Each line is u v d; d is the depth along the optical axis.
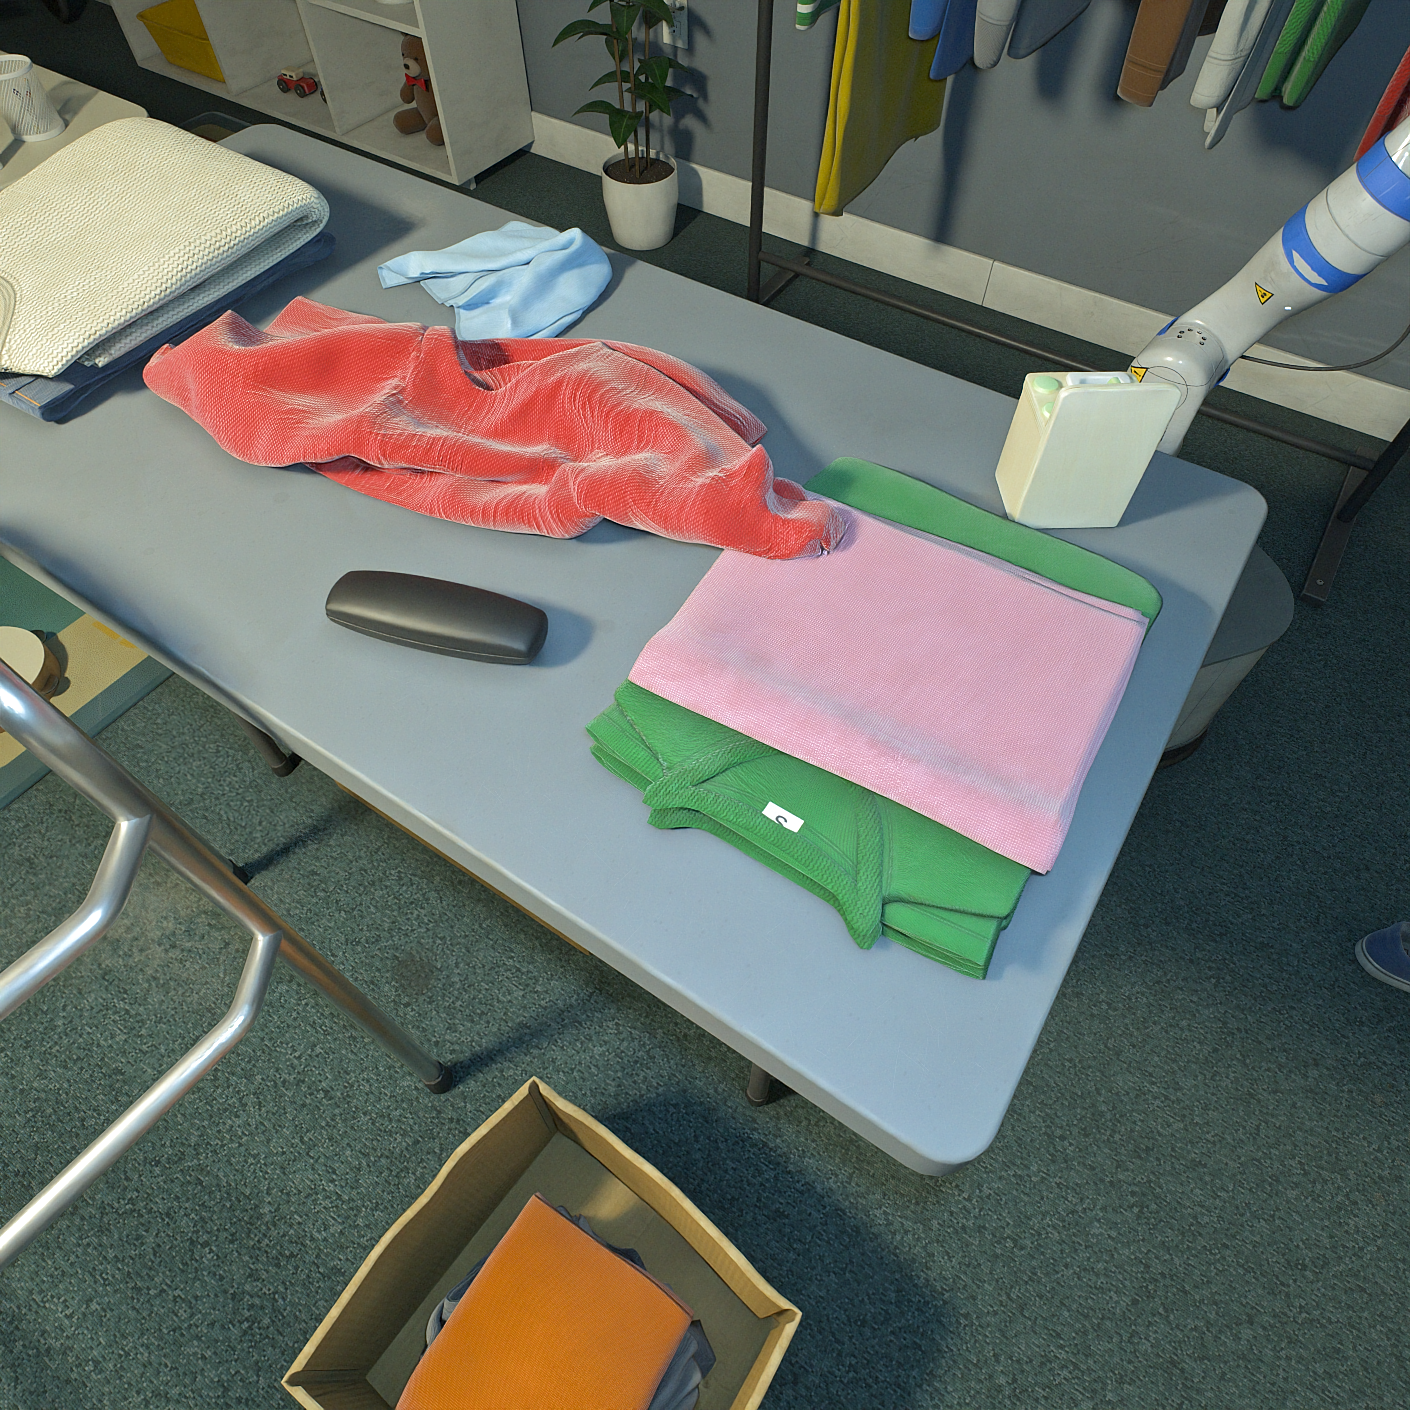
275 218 0.865
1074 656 0.599
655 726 0.585
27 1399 1.004
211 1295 1.057
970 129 1.975
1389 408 1.888
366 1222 1.099
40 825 1.402
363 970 1.274
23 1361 1.023
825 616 0.620
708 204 2.450
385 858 1.372
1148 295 2.005
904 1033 0.506
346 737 0.618
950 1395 1.006
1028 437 0.693
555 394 0.741
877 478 0.711
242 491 0.757
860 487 0.705
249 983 0.751
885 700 0.580
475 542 0.724
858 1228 1.096
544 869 0.562
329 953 1.288
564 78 2.446
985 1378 1.015
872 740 0.545
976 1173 1.131
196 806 1.422
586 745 0.614
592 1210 1.099
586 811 0.586
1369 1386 1.014
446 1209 0.963
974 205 2.079
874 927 0.512
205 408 0.748
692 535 0.653
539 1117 1.029
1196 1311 1.051
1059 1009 1.246
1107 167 1.880
